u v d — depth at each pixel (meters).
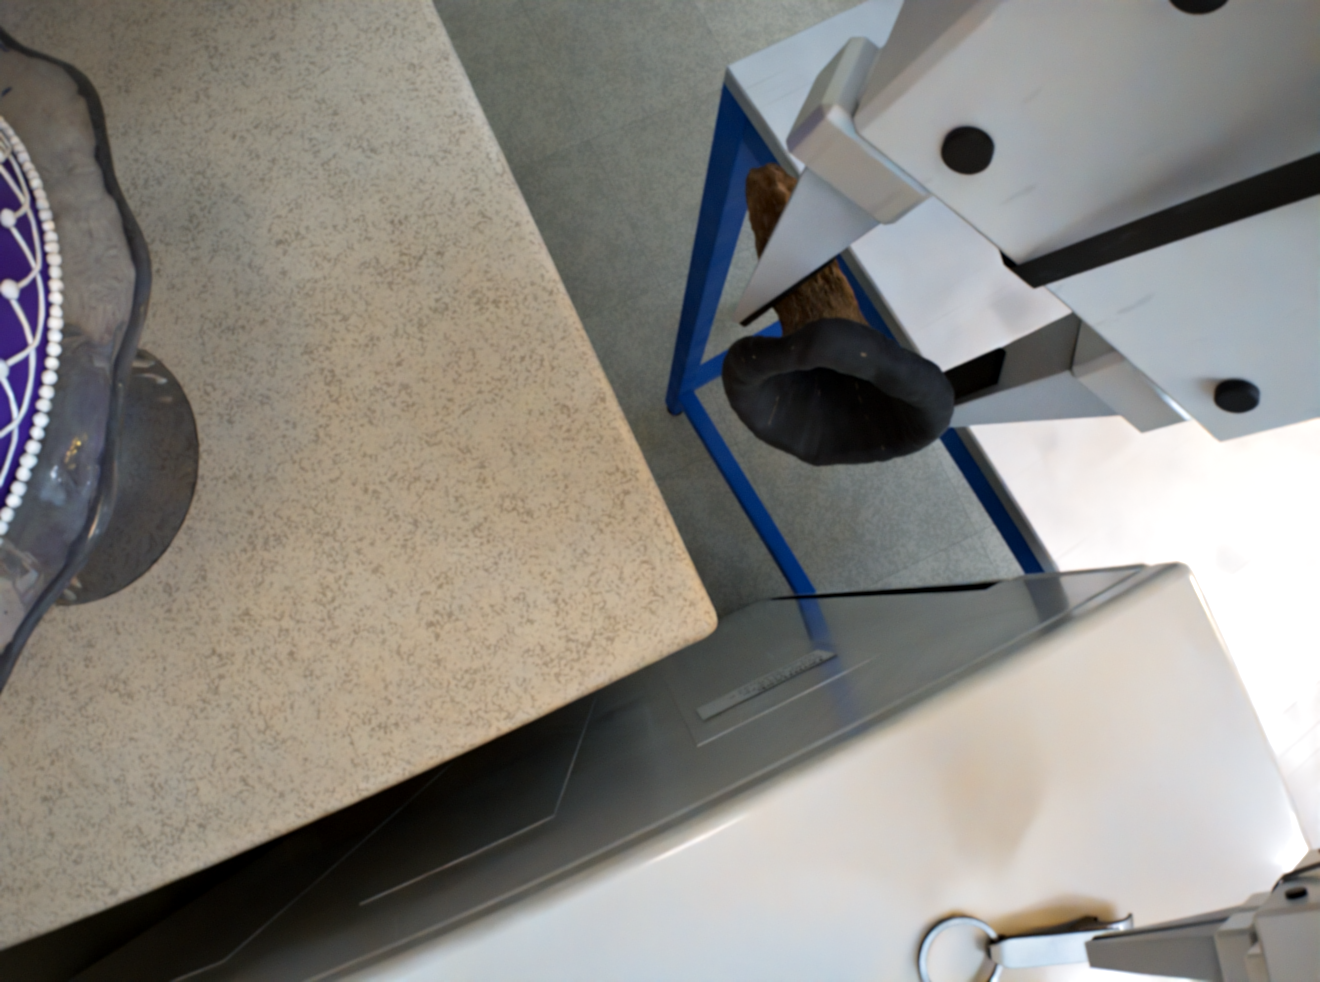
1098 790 0.285
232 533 0.346
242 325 0.362
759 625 0.849
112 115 0.378
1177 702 0.292
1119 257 0.089
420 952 0.268
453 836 0.450
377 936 0.306
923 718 0.288
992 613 0.380
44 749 0.326
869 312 0.488
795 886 0.275
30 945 0.578
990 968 0.273
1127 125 0.078
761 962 0.270
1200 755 0.288
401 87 0.386
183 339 0.360
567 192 1.363
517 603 0.347
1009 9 0.073
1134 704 0.291
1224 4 0.061
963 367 0.156
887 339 0.132
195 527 0.346
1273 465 0.455
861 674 0.386
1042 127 0.082
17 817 0.320
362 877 0.448
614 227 1.355
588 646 0.345
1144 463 0.451
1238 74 0.067
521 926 0.269
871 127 0.092
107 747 0.328
